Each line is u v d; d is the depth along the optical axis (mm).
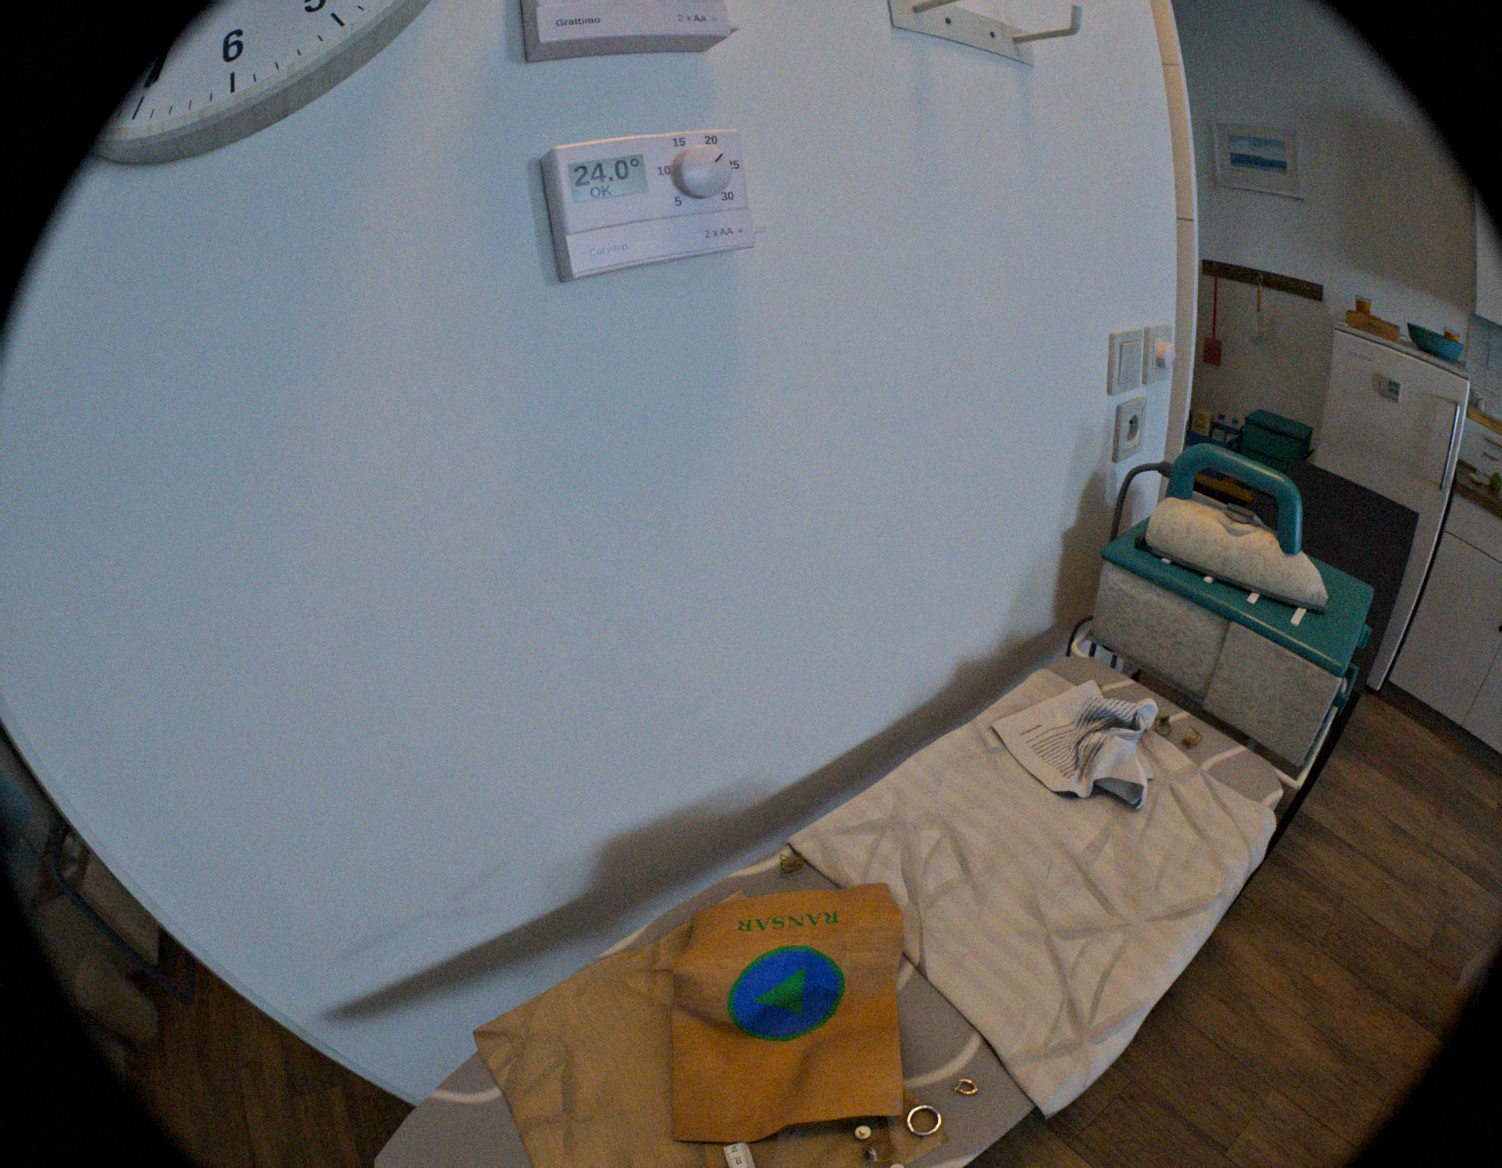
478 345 325
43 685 202
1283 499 518
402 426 319
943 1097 344
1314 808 1290
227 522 273
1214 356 2213
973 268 501
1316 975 889
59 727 215
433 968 481
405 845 421
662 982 456
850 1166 307
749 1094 362
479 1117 340
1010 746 633
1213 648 596
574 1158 317
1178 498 643
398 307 289
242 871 340
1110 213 576
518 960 537
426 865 439
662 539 449
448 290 301
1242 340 2053
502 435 356
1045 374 613
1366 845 1113
